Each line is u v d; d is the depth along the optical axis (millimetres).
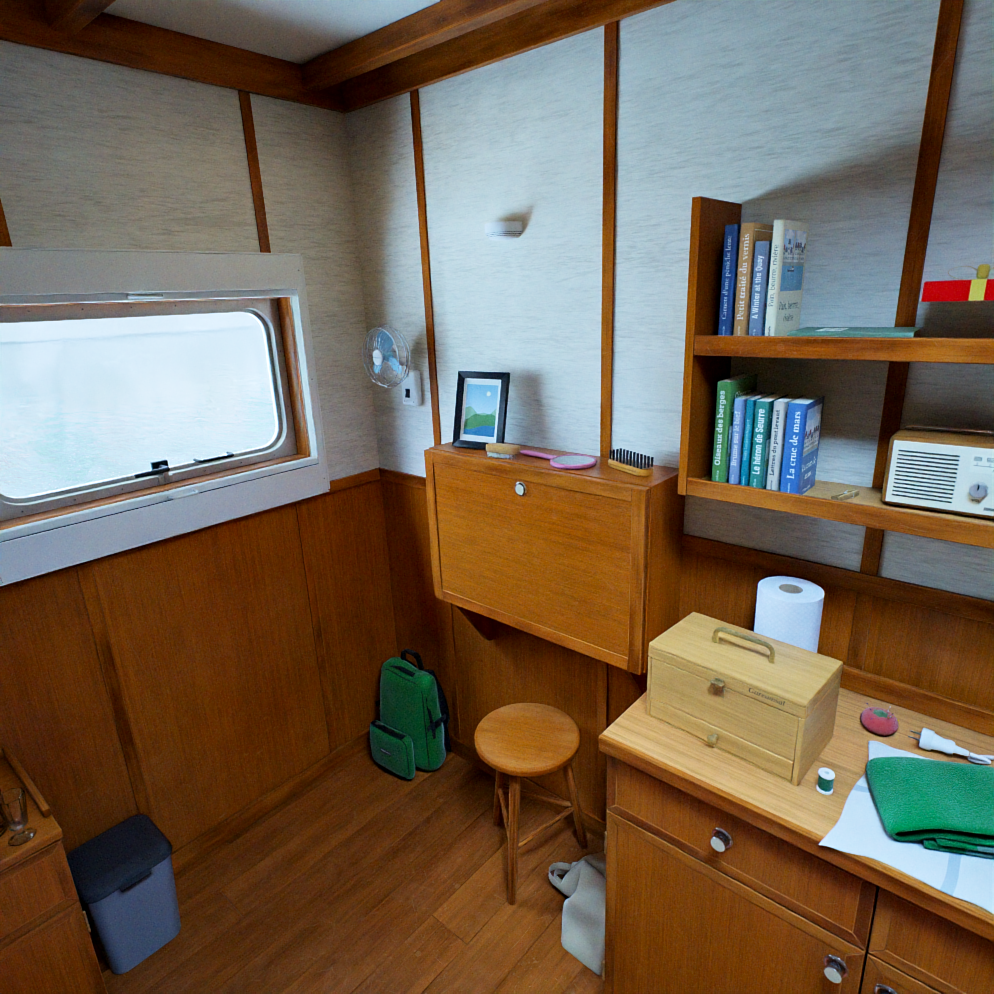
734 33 1221
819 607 1278
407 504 2233
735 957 1200
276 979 1628
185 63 1583
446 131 1722
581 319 1595
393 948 1694
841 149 1156
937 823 962
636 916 1347
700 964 1262
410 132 1804
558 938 1704
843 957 1052
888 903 977
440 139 1741
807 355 1102
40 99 1400
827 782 1084
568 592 1597
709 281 1234
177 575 1804
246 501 1873
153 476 1775
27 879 1284
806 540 1370
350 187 2008
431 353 1963
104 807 1760
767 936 1141
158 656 1802
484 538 1747
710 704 1194
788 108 1194
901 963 988
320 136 1904
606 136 1430
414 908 1803
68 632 1619
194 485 1772
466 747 2344
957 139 1050
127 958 1648
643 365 1516
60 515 1561
